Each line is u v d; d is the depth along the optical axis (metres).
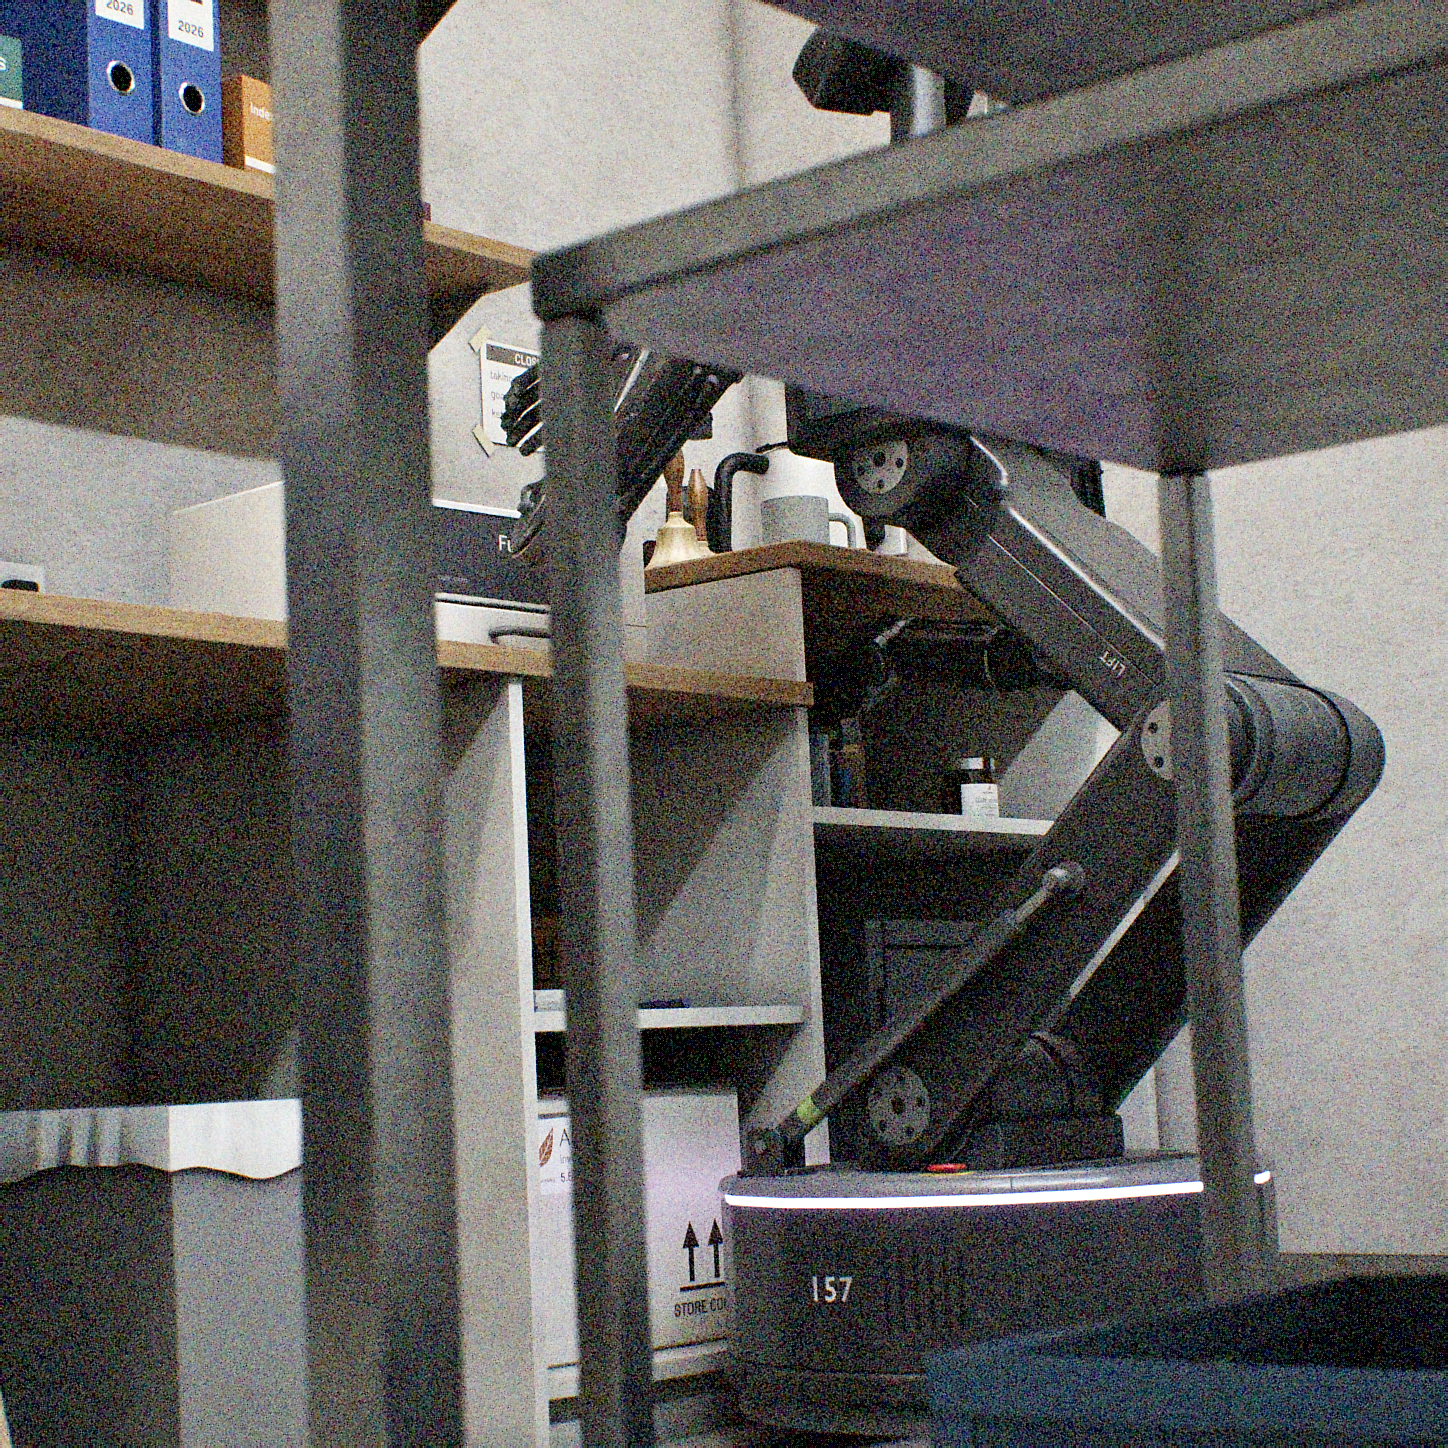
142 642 2.253
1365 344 1.064
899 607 3.243
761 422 3.865
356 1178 0.912
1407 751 3.194
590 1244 0.931
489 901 2.544
